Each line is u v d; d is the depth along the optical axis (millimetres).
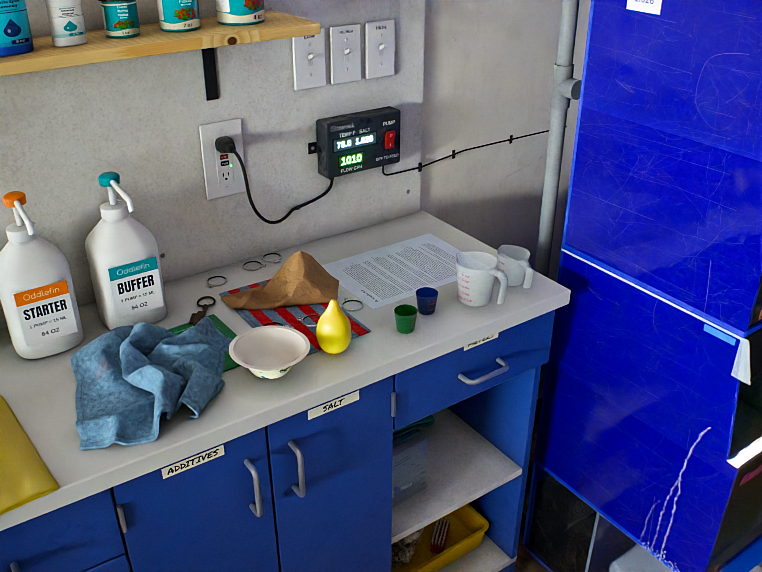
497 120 1883
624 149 1386
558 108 1550
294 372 1244
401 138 1712
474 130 1852
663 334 1427
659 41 1262
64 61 1080
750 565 1644
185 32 1218
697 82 1224
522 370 1543
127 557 1170
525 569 1995
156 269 1327
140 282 1320
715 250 1283
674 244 1351
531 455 2393
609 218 1462
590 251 1527
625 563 1810
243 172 1407
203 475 1167
